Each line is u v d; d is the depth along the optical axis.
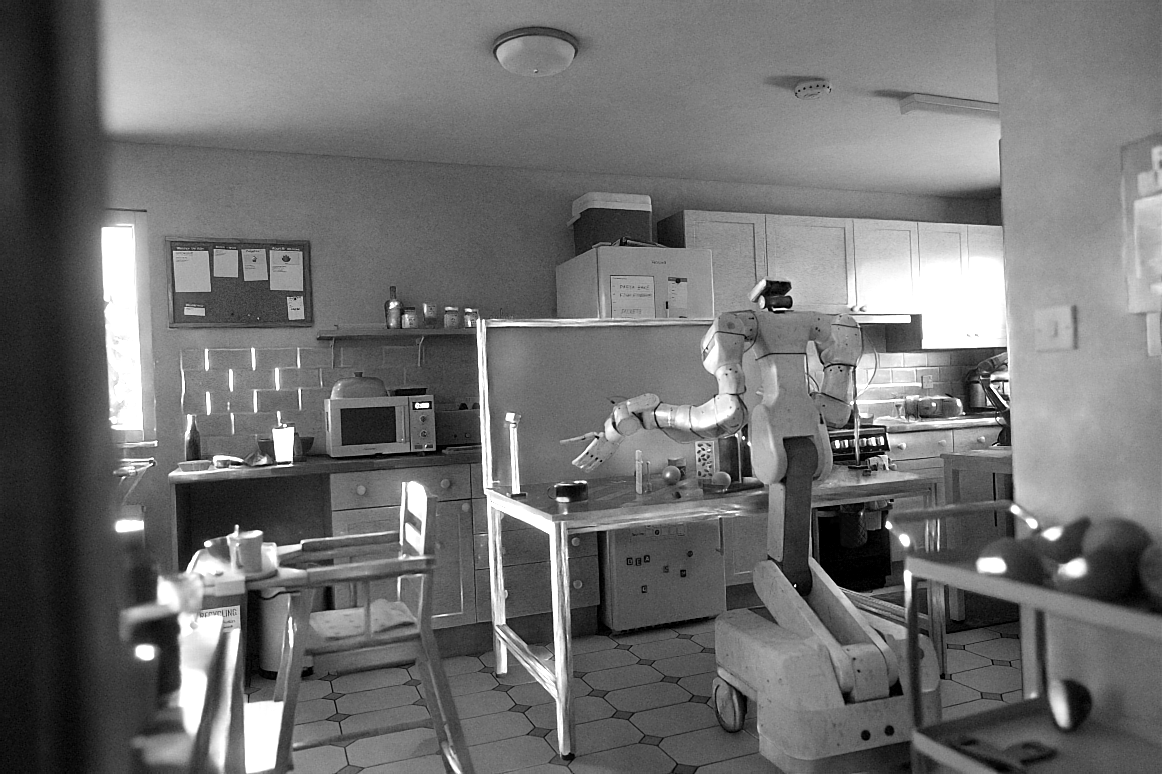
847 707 2.267
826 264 4.621
